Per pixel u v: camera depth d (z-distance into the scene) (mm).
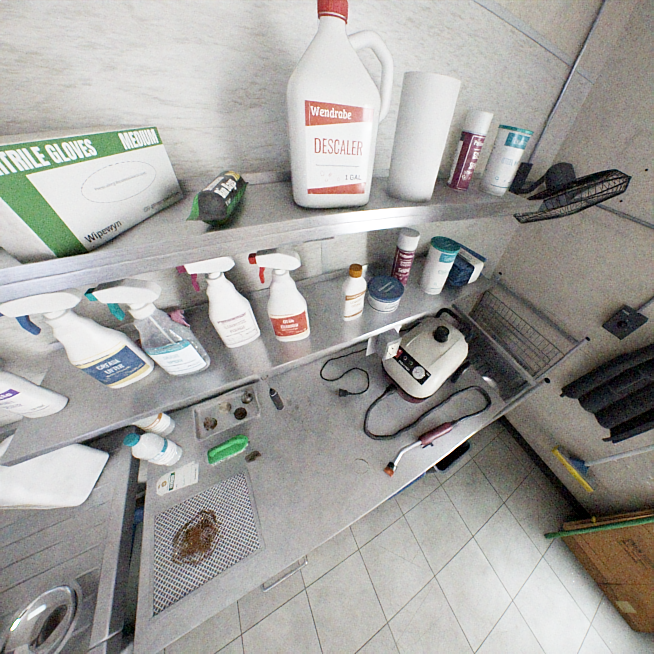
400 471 748
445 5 418
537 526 1257
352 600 977
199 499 611
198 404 826
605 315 989
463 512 1298
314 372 1005
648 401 853
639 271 842
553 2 512
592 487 1132
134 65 285
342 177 365
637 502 1005
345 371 1028
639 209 793
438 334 899
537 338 1336
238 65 343
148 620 426
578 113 868
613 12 614
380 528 1209
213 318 461
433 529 1224
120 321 513
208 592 477
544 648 889
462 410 940
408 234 671
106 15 244
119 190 268
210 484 642
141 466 954
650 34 630
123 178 271
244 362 517
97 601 430
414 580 1052
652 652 879
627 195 814
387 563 1095
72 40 242
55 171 198
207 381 468
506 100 654
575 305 1100
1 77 230
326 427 835
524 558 1141
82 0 227
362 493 688
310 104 281
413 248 692
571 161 947
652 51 639
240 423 778
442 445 826
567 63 661
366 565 1081
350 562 1084
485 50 520
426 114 370
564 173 775
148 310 349
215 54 321
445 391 1002
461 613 969
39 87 251
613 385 968
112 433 698
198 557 520
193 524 567
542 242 1171
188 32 291
